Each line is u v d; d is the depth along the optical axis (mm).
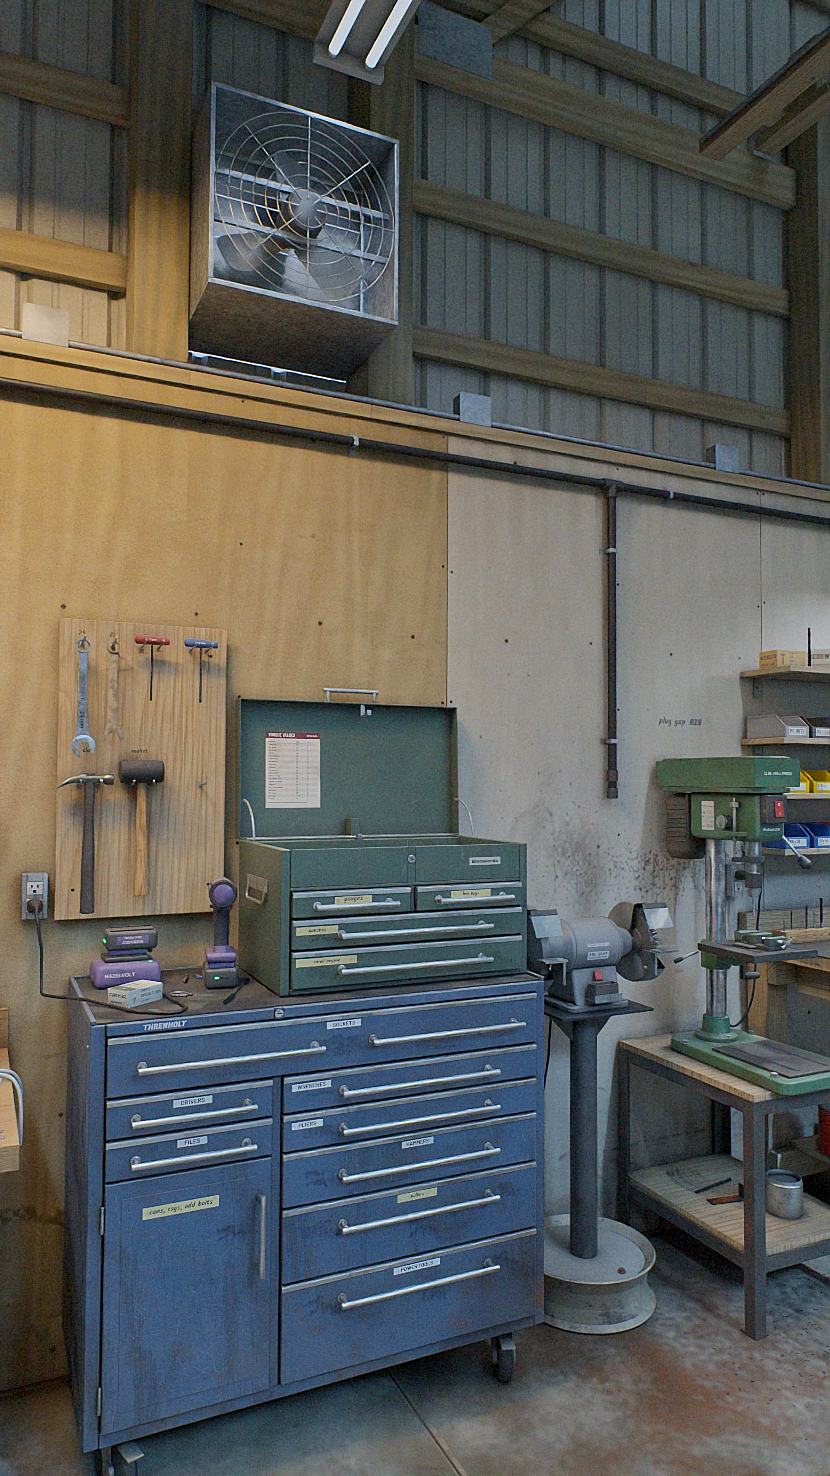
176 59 2458
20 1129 1927
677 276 3340
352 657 2600
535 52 3156
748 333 3552
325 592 2572
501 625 2807
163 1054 1865
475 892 2244
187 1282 1870
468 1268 2137
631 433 3276
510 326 3078
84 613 2303
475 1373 2262
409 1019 2095
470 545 2771
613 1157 2917
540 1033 2253
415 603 2688
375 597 2635
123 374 2360
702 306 3455
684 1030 3051
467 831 2736
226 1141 1913
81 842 2254
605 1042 2918
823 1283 2676
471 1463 1964
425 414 2716
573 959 2554
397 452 2650
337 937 2092
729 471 3196
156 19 2439
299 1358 1963
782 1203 2608
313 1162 1989
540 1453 1994
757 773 2609
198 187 2386
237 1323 1909
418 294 2959
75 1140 2013
